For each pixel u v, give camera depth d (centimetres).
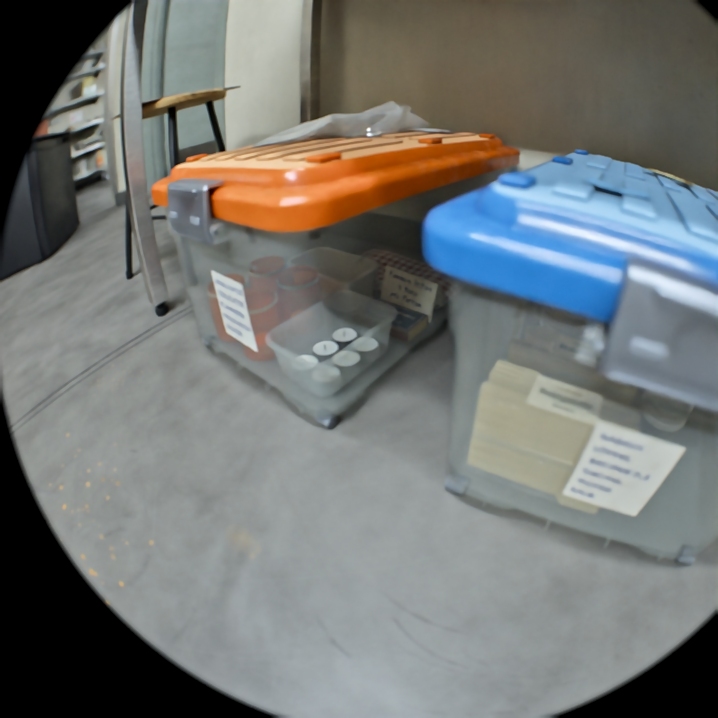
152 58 140.4
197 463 40.2
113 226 136.9
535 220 22.1
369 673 21.2
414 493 39.8
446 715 17.1
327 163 33.8
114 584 22.0
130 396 48.4
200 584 26.4
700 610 20.9
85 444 37.9
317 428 47.6
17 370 47.1
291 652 22.1
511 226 22.7
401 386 55.4
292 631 24.2
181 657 17.9
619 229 19.9
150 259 63.0
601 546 32.0
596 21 50.1
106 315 69.0
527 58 62.0
